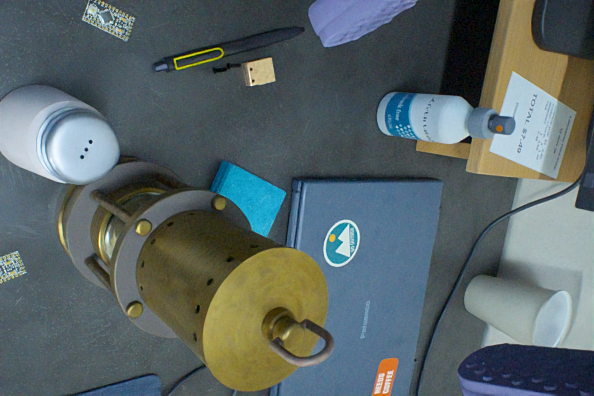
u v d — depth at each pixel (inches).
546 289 25.30
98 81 14.25
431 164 23.75
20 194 13.69
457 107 18.26
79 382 15.81
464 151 20.86
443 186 24.66
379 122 20.82
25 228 13.95
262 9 16.81
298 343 8.43
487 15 23.86
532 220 28.79
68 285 14.97
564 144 23.31
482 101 19.76
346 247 20.33
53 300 14.81
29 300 14.41
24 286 14.25
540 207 28.45
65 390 15.60
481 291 27.00
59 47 13.49
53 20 13.27
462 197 25.78
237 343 8.51
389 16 5.13
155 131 15.54
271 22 17.12
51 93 11.76
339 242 20.04
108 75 14.38
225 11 16.06
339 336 21.23
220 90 16.54
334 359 21.36
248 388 8.96
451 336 27.96
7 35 12.74
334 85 19.31
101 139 10.38
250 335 8.59
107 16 13.93
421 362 26.76
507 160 20.84
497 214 28.09
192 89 15.96
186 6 15.28
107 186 13.42
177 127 15.93
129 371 16.75
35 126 10.53
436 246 25.36
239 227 10.06
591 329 26.25
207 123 16.51
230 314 8.34
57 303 14.89
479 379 5.28
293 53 17.90
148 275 10.14
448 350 28.08
